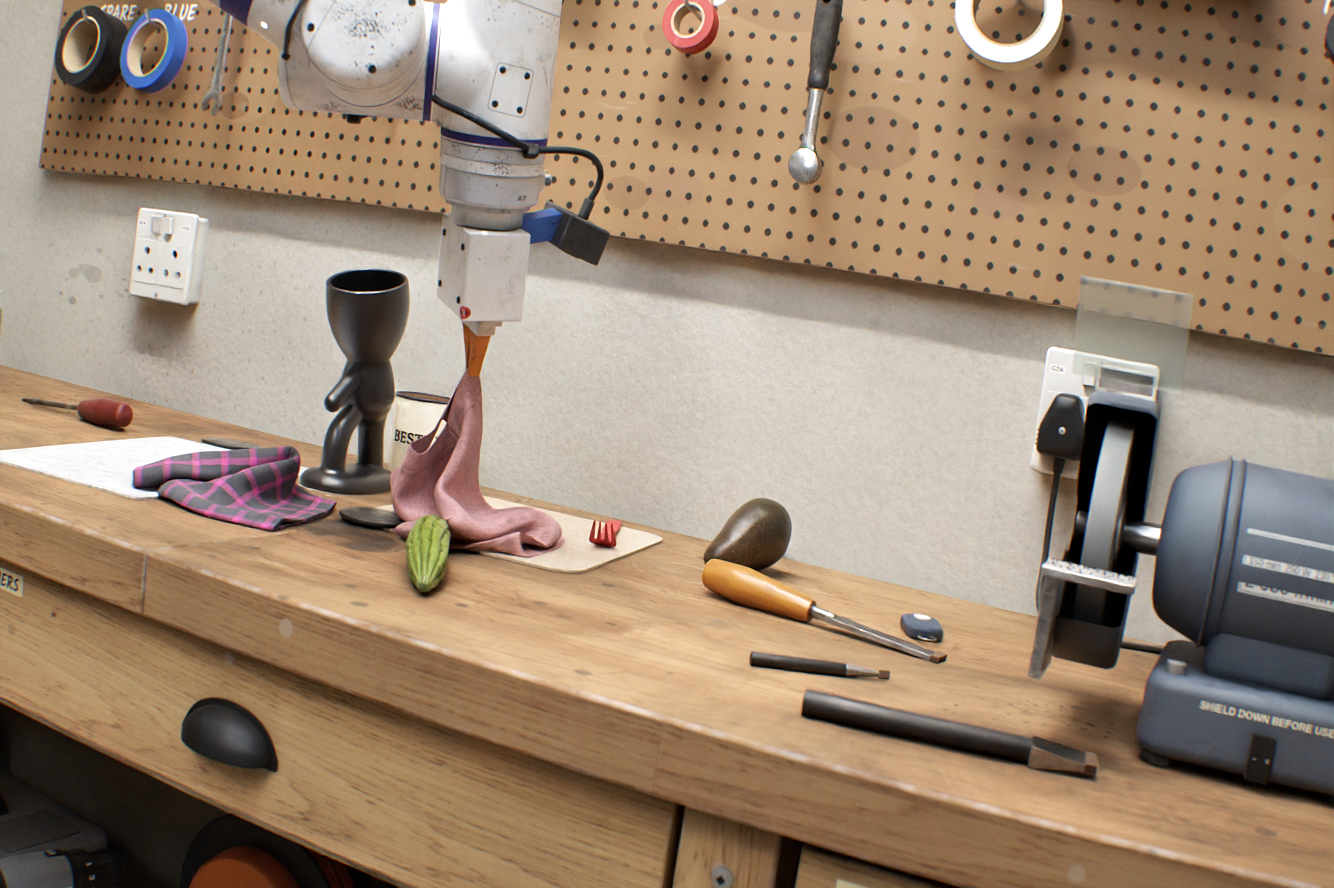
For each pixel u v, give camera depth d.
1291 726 0.817
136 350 1.898
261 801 0.999
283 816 0.990
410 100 1.141
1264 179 1.238
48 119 1.941
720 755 0.807
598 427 1.583
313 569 1.046
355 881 1.569
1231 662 0.866
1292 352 1.256
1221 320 1.262
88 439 1.462
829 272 1.461
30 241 1.999
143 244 1.841
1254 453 1.276
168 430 1.638
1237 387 1.281
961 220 1.371
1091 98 1.309
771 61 1.453
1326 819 0.783
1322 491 0.851
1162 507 1.317
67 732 1.121
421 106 1.148
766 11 1.454
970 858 0.743
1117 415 0.987
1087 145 1.313
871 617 1.225
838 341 1.459
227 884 1.495
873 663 1.047
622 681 0.885
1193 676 0.863
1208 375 1.294
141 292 1.845
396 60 0.976
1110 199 1.305
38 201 1.990
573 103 1.556
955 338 1.404
